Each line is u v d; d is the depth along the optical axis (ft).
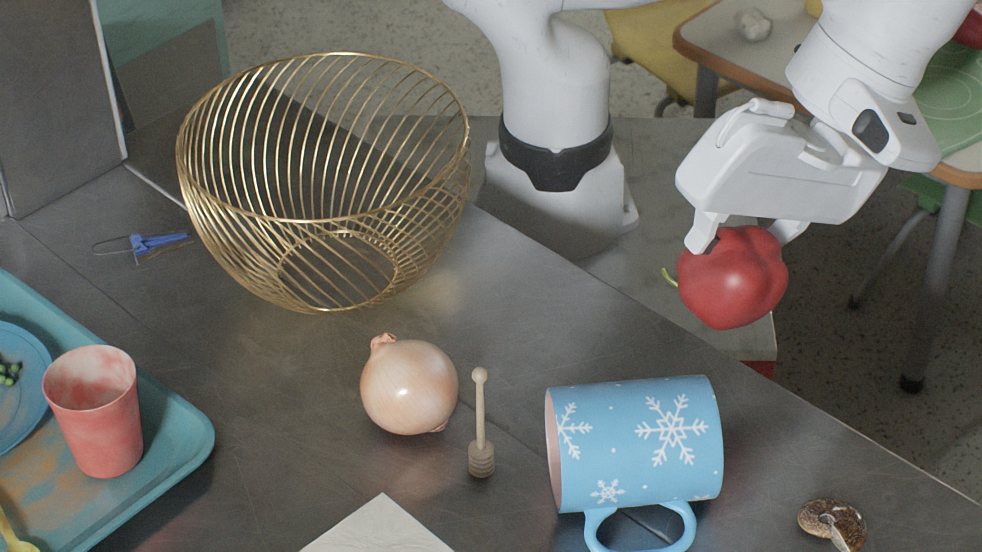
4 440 3.888
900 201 9.452
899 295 8.766
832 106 3.447
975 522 3.660
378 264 4.458
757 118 3.442
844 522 3.611
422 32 11.082
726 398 4.010
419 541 3.180
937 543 3.613
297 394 4.048
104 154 4.793
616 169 5.169
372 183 4.762
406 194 4.716
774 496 3.743
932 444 7.853
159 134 4.991
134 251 4.489
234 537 3.671
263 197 4.716
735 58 7.768
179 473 3.747
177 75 9.777
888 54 3.389
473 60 10.777
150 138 4.974
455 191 5.535
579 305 4.305
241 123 5.030
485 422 3.958
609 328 4.229
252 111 5.084
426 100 10.395
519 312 4.286
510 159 5.068
